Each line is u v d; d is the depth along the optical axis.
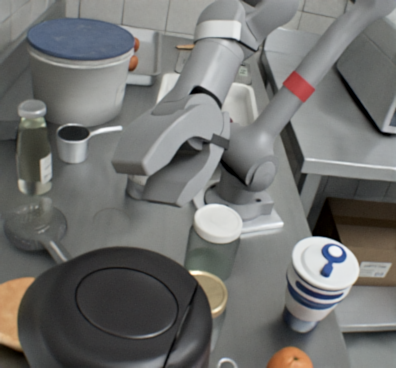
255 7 0.583
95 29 0.976
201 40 0.567
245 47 0.596
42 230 0.625
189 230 0.730
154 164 0.459
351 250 1.475
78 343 0.208
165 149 0.467
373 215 1.642
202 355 0.231
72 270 0.249
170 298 0.249
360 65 1.345
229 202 0.763
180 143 0.479
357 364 1.479
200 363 0.232
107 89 0.913
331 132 1.146
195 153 0.527
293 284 0.547
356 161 1.042
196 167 0.511
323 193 1.974
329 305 0.539
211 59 0.546
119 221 0.711
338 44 0.721
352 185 1.971
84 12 1.480
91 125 0.934
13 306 0.470
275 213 0.798
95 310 0.229
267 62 1.506
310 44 1.605
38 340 0.220
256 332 0.577
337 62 1.650
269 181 0.721
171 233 0.714
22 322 0.238
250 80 1.285
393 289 1.584
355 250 1.477
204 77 0.534
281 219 0.804
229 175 0.742
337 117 1.233
